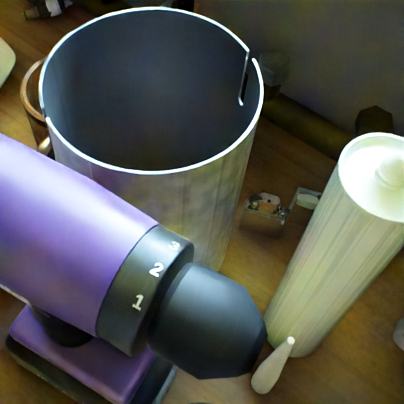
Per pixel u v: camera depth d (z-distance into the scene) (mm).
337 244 278
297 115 440
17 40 605
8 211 231
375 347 436
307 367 424
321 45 495
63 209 232
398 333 392
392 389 418
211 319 219
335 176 262
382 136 270
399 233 253
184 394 408
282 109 444
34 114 425
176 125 449
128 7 500
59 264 225
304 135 440
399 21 430
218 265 447
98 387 350
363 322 447
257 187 515
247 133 299
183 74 398
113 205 242
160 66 396
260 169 526
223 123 408
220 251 420
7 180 238
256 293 456
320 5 467
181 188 296
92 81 382
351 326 444
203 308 221
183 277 228
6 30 613
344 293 315
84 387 364
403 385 421
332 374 422
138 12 352
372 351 434
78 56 353
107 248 225
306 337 385
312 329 371
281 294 375
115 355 360
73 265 223
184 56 383
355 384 419
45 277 227
